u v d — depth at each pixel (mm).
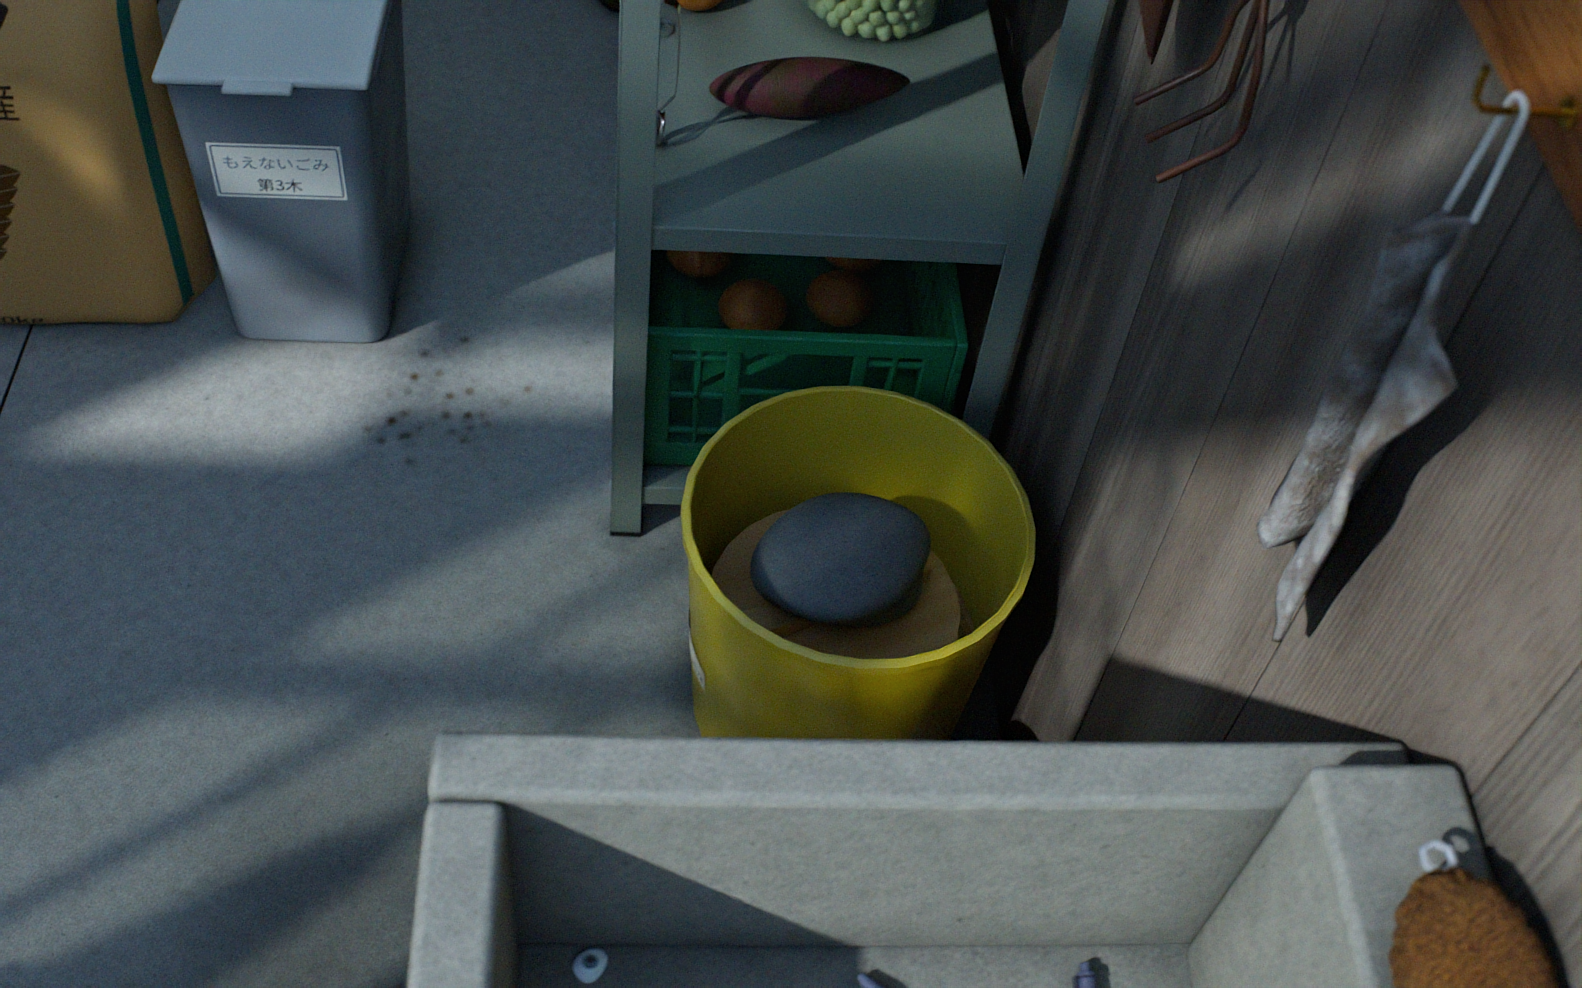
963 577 1580
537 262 2011
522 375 1887
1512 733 670
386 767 1543
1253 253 991
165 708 1561
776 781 718
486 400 1857
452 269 1990
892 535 1435
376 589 1675
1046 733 1453
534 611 1676
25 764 1506
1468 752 707
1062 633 1413
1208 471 1060
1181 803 729
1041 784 728
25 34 1580
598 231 2057
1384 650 795
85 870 1443
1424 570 756
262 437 1792
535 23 2335
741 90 1500
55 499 1711
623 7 1243
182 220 1837
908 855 755
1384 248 655
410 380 1866
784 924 809
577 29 2333
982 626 1344
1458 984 592
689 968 822
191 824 1484
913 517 1464
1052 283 1488
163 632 1617
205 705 1567
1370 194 827
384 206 1793
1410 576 770
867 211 1458
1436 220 652
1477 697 701
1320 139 892
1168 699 1123
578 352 1918
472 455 1803
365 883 1464
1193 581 1082
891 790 720
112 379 1828
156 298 1851
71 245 1773
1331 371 871
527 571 1707
